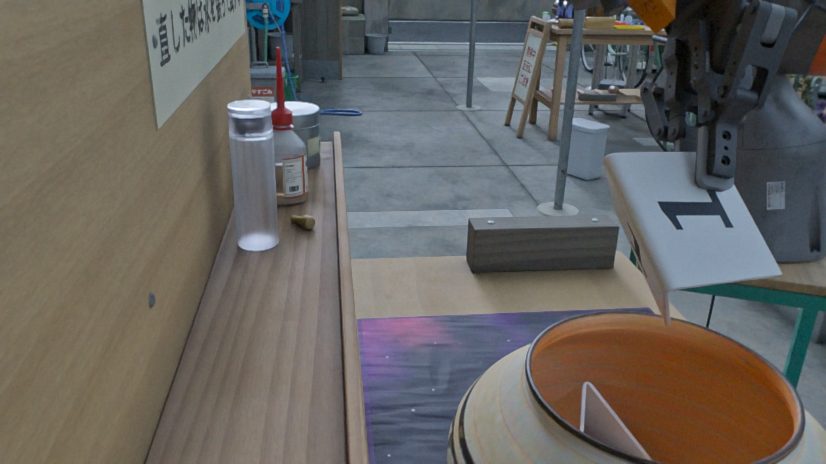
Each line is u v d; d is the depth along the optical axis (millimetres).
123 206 349
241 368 458
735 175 1097
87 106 301
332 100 5913
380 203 3593
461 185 3895
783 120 1054
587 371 624
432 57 8317
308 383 444
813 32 973
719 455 580
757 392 557
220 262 608
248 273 589
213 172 622
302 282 576
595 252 1034
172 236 455
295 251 633
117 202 340
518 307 929
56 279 262
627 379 622
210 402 424
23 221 235
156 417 404
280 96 713
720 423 586
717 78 423
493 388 503
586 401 551
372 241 3132
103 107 322
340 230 643
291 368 459
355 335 472
